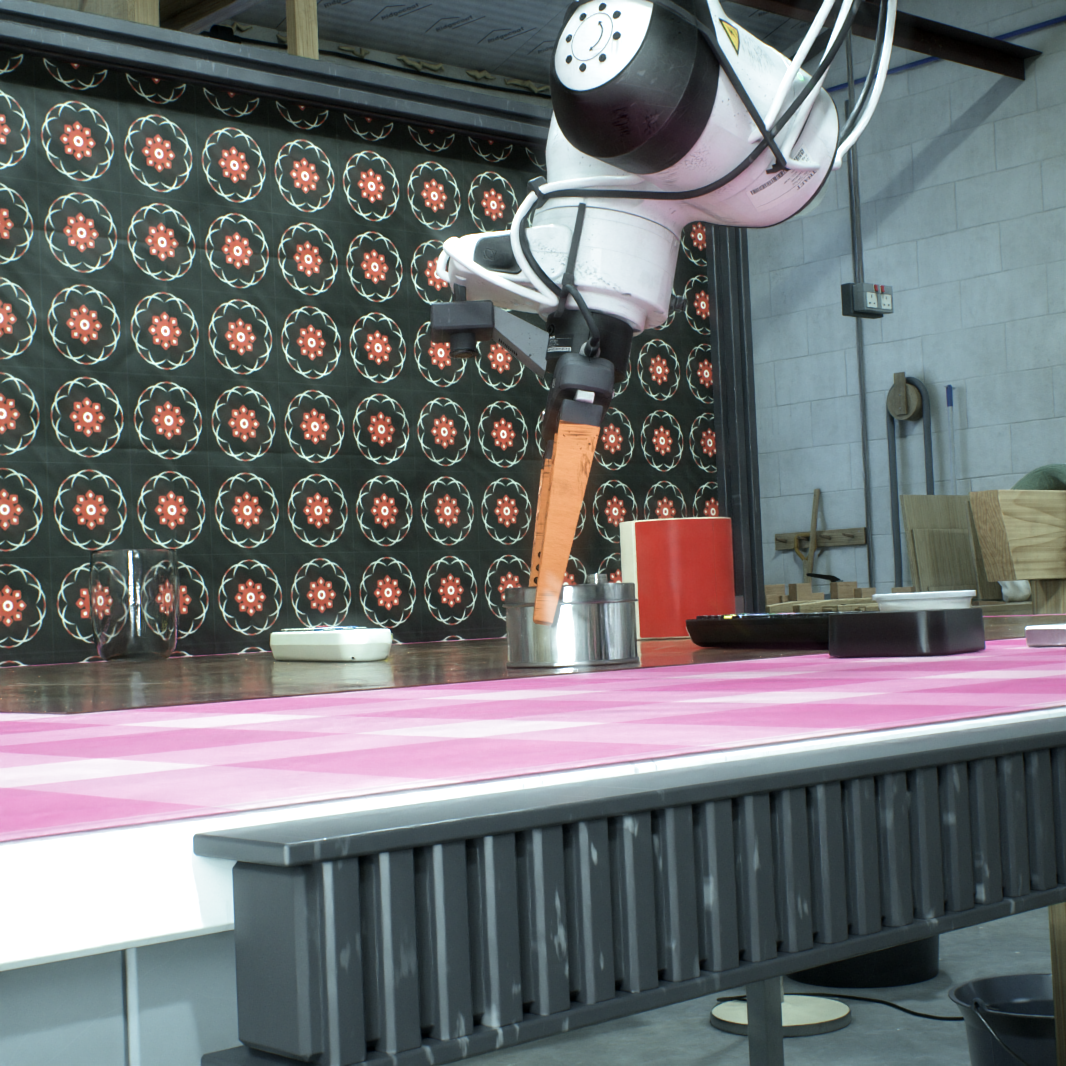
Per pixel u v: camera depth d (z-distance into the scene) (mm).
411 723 587
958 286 8328
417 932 338
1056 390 7951
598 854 366
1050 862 475
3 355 1727
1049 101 7966
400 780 391
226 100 1913
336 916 322
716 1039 3586
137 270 1830
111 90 1822
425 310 2079
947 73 8365
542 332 1067
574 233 1042
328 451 1976
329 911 322
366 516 2006
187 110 1880
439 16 8040
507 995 348
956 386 8340
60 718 716
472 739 504
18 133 1751
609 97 937
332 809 360
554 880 357
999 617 1959
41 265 1759
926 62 8418
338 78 1968
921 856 440
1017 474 8101
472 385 2121
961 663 859
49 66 1777
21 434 1735
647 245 1051
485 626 2113
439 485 2078
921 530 7889
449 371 2098
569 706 644
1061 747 483
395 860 331
